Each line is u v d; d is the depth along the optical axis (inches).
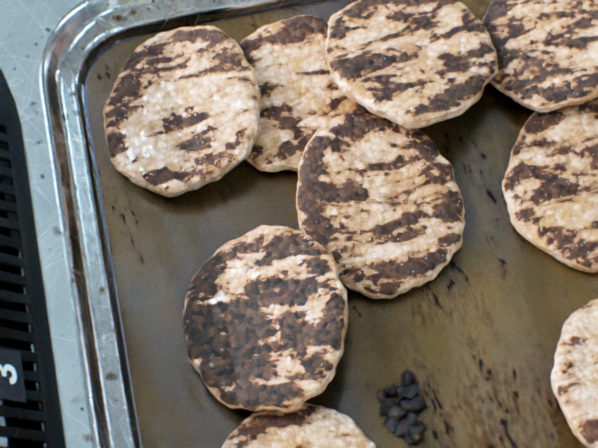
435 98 41.55
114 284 41.34
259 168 42.23
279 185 42.37
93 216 41.75
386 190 41.26
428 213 41.07
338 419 38.97
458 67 42.19
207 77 42.73
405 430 39.08
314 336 39.07
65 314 39.95
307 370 38.74
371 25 43.17
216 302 40.28
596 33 42.62
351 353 40.22
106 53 44.39
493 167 42.31
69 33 43.89
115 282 41.36
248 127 41.88
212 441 39.39
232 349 39.58
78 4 43.94
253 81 42.48
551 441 39.00
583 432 37.77
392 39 42.83
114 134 42.70
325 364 38.72
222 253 40.87
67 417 38.78
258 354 39.35
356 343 40.33
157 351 40.48
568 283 40.78
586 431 37.75
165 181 41.78
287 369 38.93
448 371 39.90
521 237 41.40
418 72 42.10
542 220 41.03
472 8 44.49
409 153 41.58
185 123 42.32
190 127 42.24
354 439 38.73
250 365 39.27
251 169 42.61
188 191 42.41
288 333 39.31
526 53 42.84
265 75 43.25
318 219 40.95
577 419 37.94
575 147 41.87
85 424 38.68
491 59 42.38
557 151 41.85
